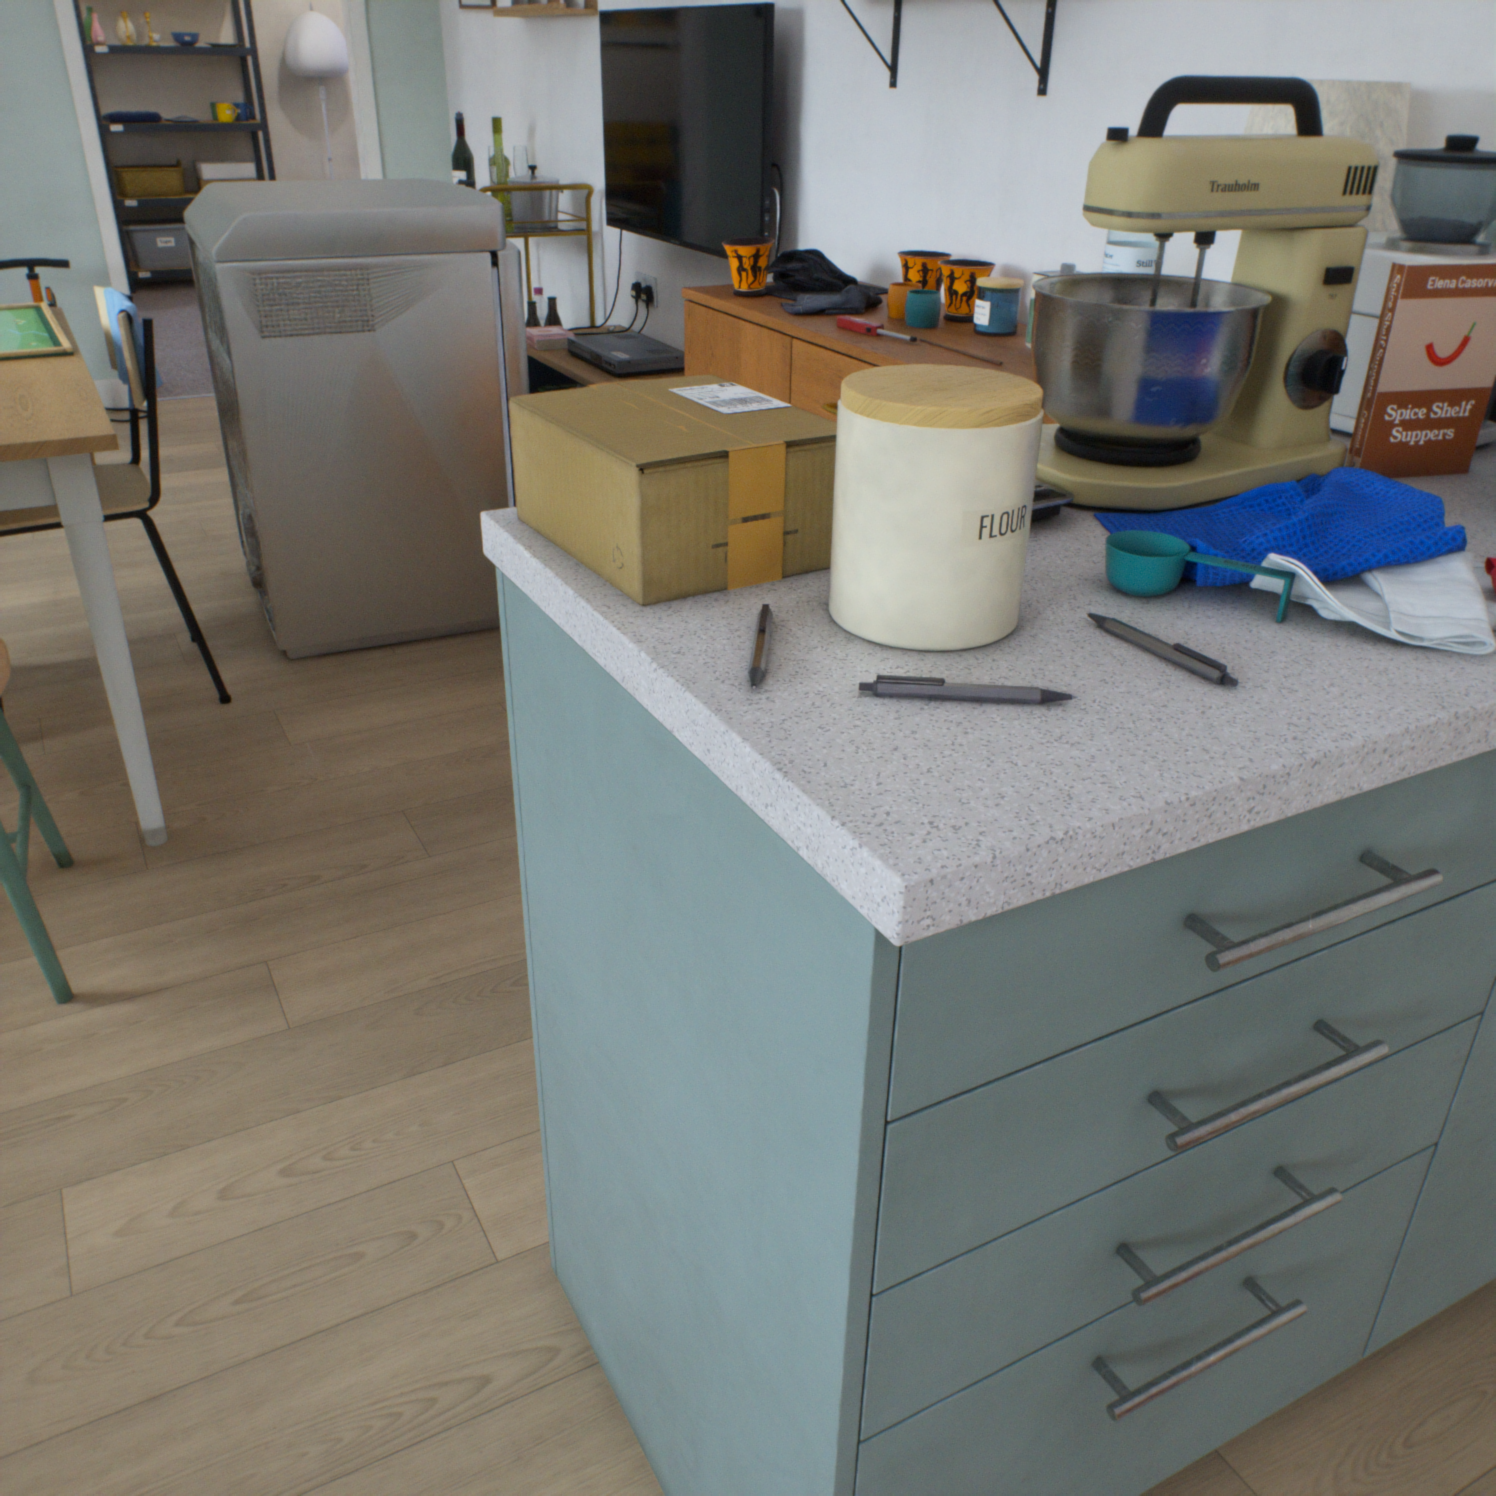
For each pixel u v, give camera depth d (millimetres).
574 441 979
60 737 2690
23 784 2142
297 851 2324
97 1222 1584
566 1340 1450
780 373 2535
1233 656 885
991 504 839
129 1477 1303
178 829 2382
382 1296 1497
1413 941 960
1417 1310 1287
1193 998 847
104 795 2485
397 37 5068
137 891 2205
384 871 2272
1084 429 1180
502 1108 1767
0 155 4628
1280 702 822
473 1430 1354
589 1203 1315
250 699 2862
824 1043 752
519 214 4125
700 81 3225
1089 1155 867
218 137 7741
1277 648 898
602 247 4215
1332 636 919
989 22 2442
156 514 3978
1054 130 2354
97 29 6980
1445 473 1289
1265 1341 1138
